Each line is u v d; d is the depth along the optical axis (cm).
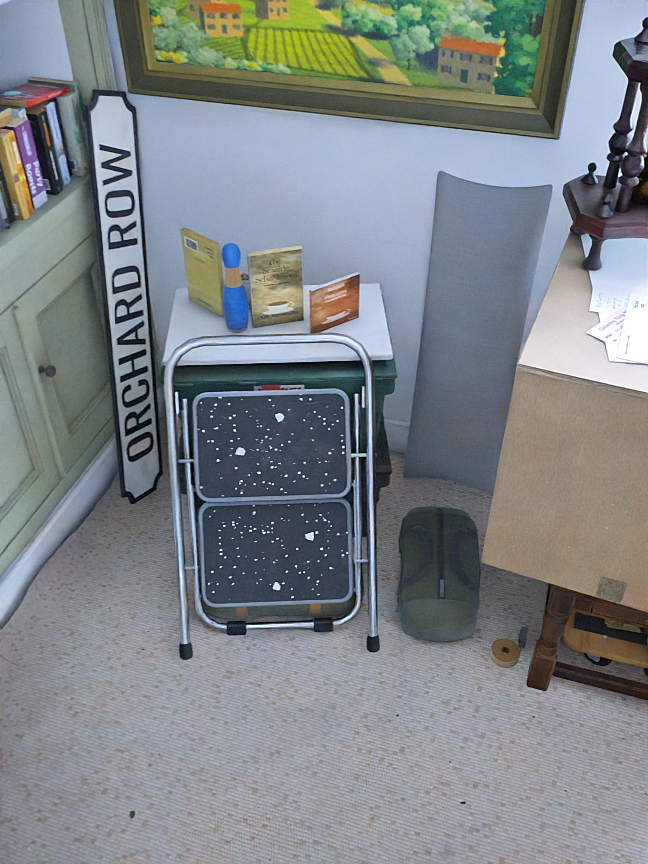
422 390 228.2
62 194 203.6
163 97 211.8
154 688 197.4
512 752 184.7
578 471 148.0
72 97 201.3
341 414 192.8
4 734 187.7
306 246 226.6
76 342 223.6
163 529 236.7
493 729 189.0
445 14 177.6
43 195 199.2
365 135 201.7
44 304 203.8
